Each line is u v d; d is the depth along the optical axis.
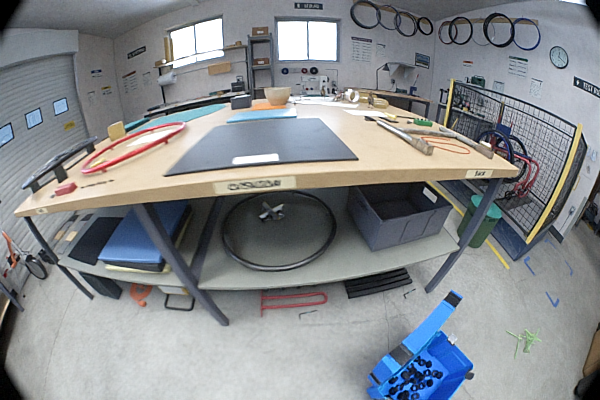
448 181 1.847
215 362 0.651
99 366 0.386
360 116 0.801
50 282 0.627
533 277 0.743
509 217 0.978
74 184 0.329
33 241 0.696
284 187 0.350
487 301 0.764
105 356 0.459
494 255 1.047
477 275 0.946
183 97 2.891
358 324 0.837
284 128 0.579
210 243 0.771
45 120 0.833
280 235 0.818
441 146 0.503
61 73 0.861
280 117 0.737
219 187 0.333
